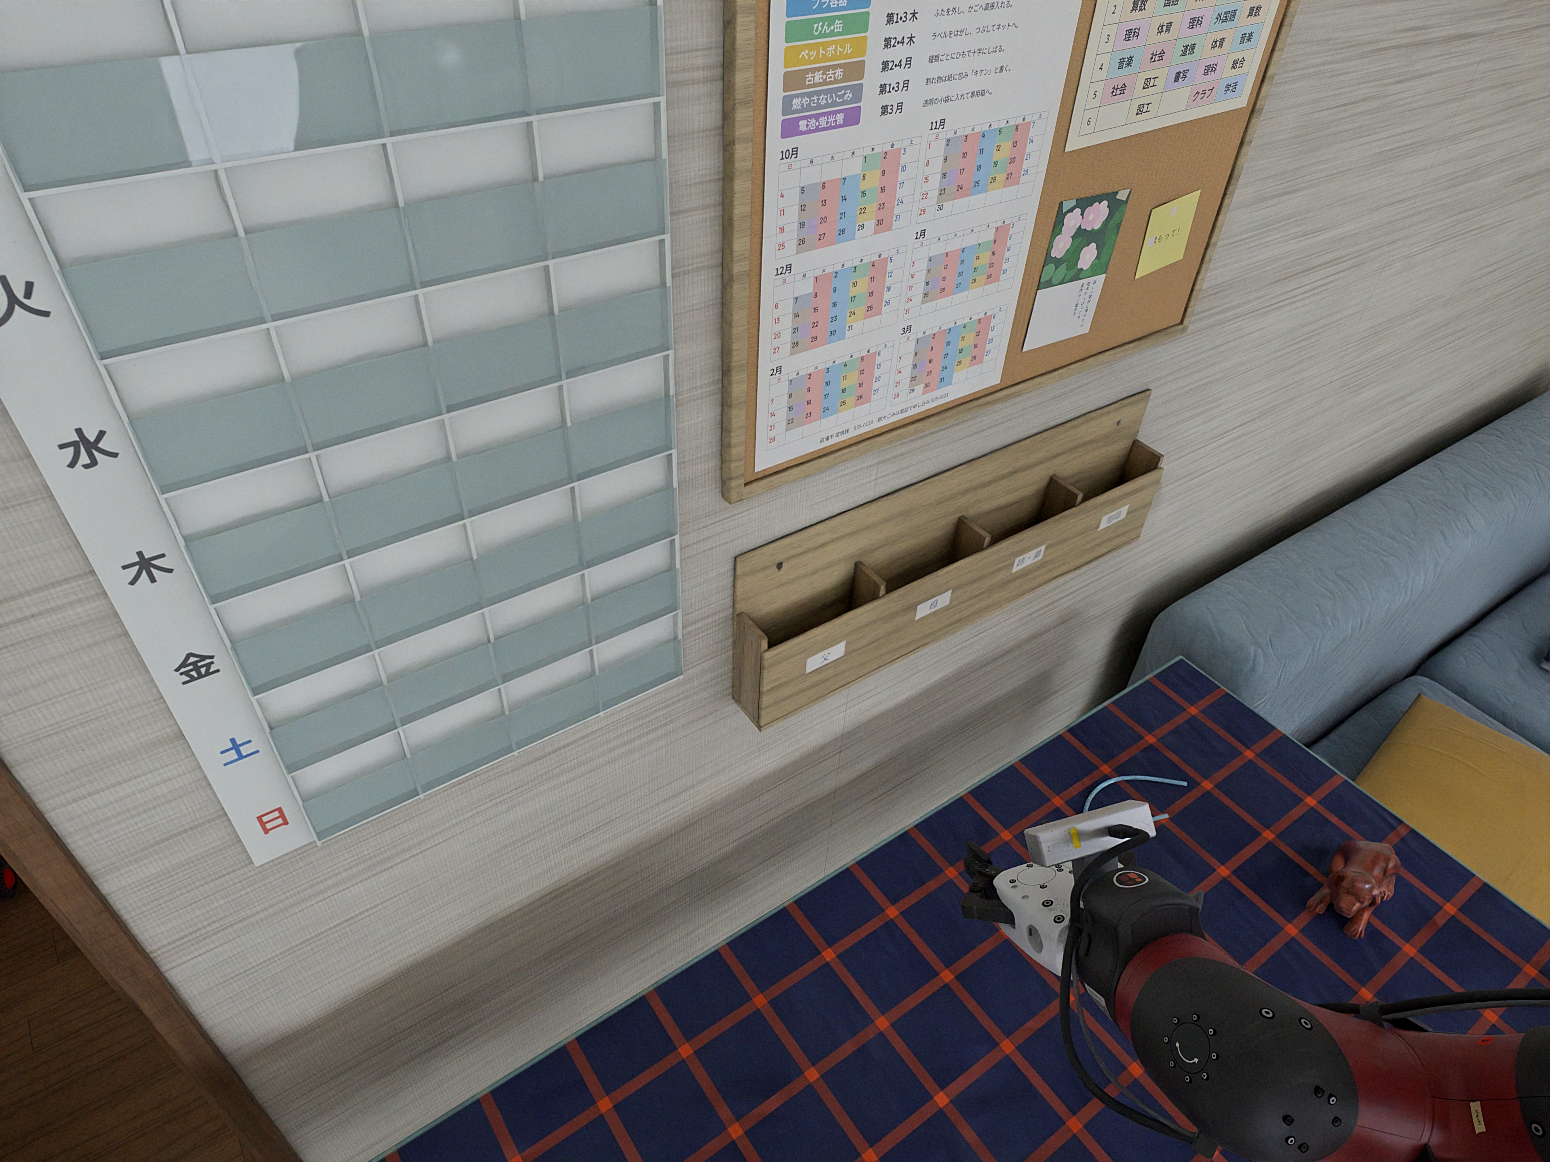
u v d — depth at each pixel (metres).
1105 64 0.833
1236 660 1.449
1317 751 1.753
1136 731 1.247
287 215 0.547
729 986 0.977
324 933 0.906
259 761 0.747
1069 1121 0.897
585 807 1.029
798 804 1.298
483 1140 0.864
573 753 0.967
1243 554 1.728
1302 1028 0.560
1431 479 1.804
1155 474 1.226
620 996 1.314
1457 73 1.211
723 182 0.697
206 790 0.740
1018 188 0.856
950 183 0.807
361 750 0.800
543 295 0.664
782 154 0.697
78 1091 1.620
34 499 0.558
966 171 0.809
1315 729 1.786
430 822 0.903
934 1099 0.906
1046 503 1.202
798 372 0.829
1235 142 1.005
